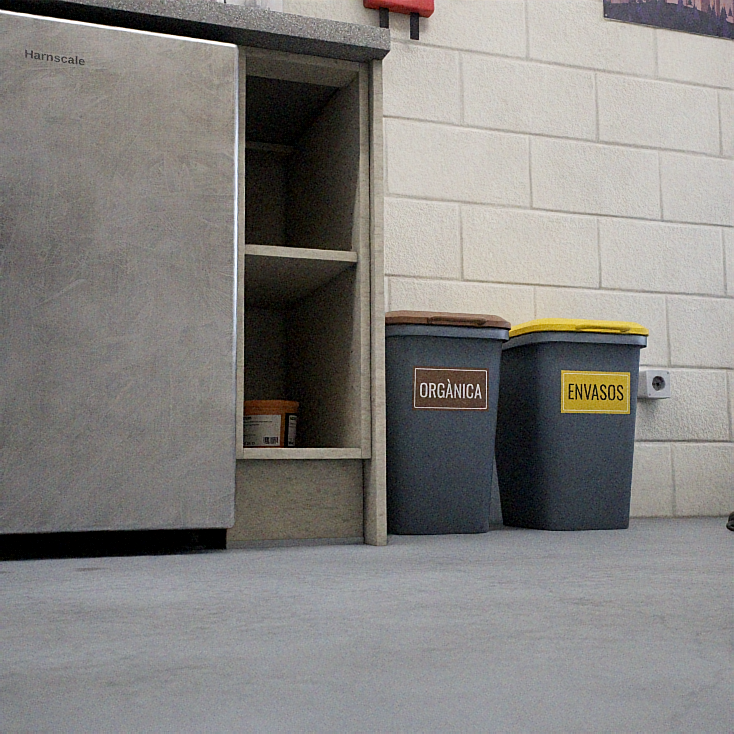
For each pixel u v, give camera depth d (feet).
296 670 2.036
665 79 8.718
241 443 5.229
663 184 8.584
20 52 4.867
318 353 6.354
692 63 8.828
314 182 6.570
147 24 5.221
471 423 6.410
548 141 8.237
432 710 1.691
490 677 1.956
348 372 5.724
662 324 8.429
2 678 1.989
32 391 4.717
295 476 5.461
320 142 6.454
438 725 1.592
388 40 5.556
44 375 4.743
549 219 8.160
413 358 6.287
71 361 4.792
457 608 2.932
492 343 6.481
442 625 2.613
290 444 6.200
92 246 4.883
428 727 1.580
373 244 5.552
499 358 6.528
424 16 7.919
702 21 8.894
